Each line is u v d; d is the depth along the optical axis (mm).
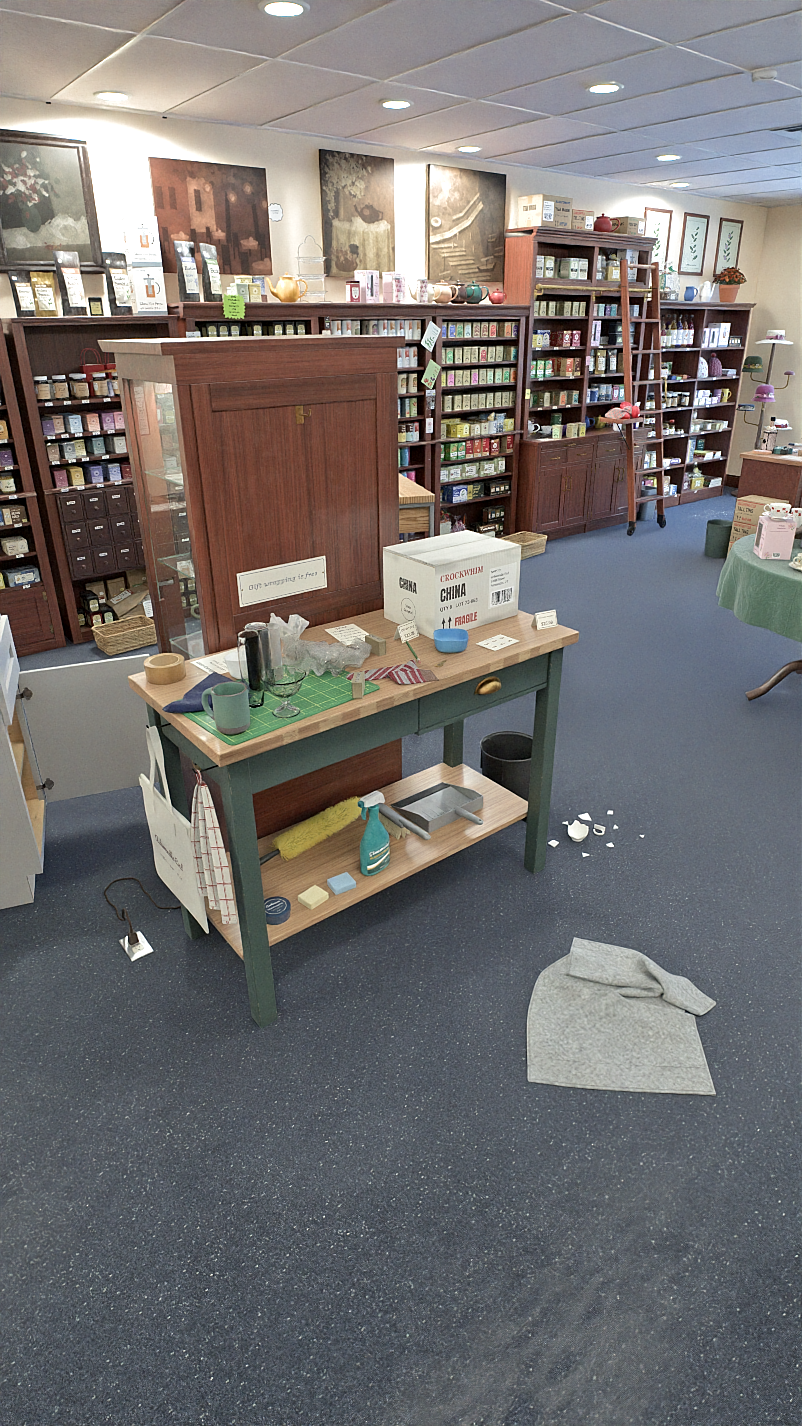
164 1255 1636
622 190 6638
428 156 5424
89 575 4651
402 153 5298
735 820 3069
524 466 6550
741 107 4197
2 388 4224
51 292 4226
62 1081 2021
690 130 4744
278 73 3636
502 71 3625
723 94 3967
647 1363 1455
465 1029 2173
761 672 4346
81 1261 1623
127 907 2631
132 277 4421
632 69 3583
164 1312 1538
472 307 5680
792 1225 1682
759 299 8275
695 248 7447
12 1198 1742
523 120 4543
